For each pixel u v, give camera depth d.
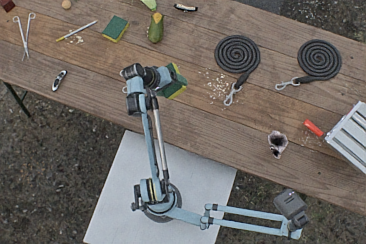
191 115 1.716
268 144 1.663
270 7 2.751
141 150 1.778
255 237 2.282
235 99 1.731
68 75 1.798
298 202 1.149
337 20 2.702
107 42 1.842
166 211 1.591
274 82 1.749
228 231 2.299
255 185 2.373
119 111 1.734
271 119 1.697
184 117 1.714
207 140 1.679
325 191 1.593
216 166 1.743
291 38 1.813
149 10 1.888
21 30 1.878
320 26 2.691
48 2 1.926
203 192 1.710
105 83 1.778
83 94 1.766
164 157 1.202
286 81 1.748
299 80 1.718
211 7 1.879
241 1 2.774
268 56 1.789
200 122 1.705
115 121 1.721
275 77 1.756
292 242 2.264
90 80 1.785
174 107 1.730
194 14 1.871
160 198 1.241
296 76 1.754
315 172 1.619
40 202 2.391
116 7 1.900
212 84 1.757
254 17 1.854
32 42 1.859
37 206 2.384
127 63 1.804
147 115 1.206
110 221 1.686
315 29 1.823
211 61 1.791
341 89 1.727
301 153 1.646
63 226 2.342
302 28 1.827
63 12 1.904
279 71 1.764
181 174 1.738
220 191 1.708
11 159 2.482
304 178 1.613
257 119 1.699
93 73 1.795
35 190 2.415
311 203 2.328
